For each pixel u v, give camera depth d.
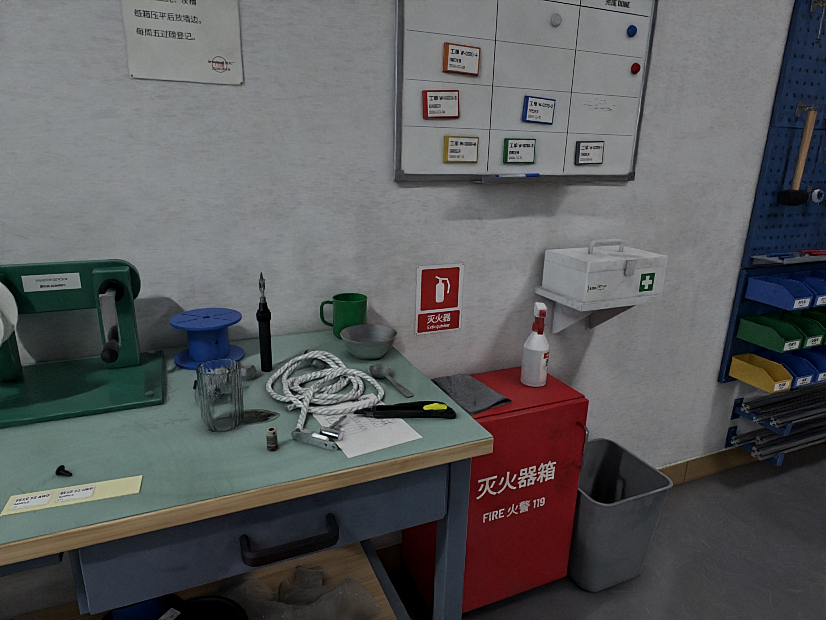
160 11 1.014
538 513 1.433
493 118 1.343
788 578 1.637
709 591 1.580
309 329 1.309
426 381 1.040
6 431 0.825
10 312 0.868
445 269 1.415
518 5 1.288
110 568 0.665
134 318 1.026
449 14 1.228
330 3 1.130
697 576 1.636
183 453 0.778
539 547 1.473
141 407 0.909
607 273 1.390
